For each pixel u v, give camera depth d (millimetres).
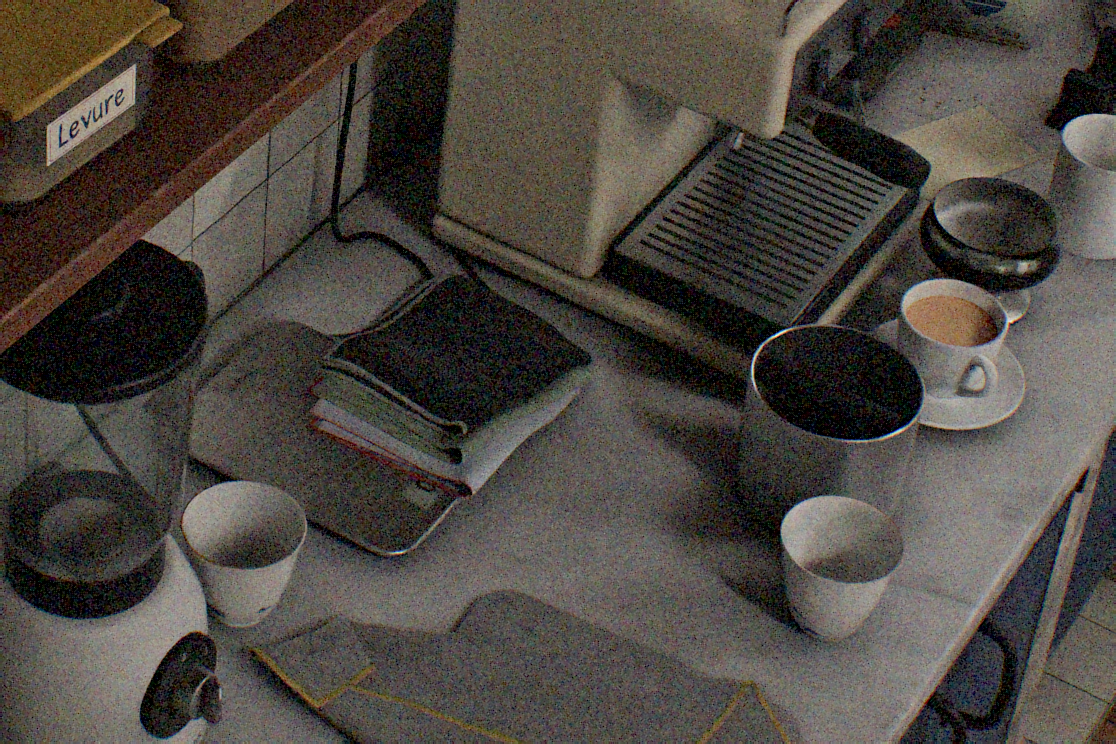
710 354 2292
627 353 2325
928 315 2290
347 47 1764
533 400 2235
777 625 2096
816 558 2109
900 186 2413
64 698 1864
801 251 2336
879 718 2030
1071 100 2592
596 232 2308
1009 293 2390
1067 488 2248
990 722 2277
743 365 2278
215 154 1670
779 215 2372
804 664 2067
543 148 2291
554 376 2264
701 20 2146
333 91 2363
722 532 2169
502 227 2357
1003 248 2401
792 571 2047
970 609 2120
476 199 2359
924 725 2248
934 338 2268
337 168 2355
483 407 2204
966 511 2202
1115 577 3263
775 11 2147
